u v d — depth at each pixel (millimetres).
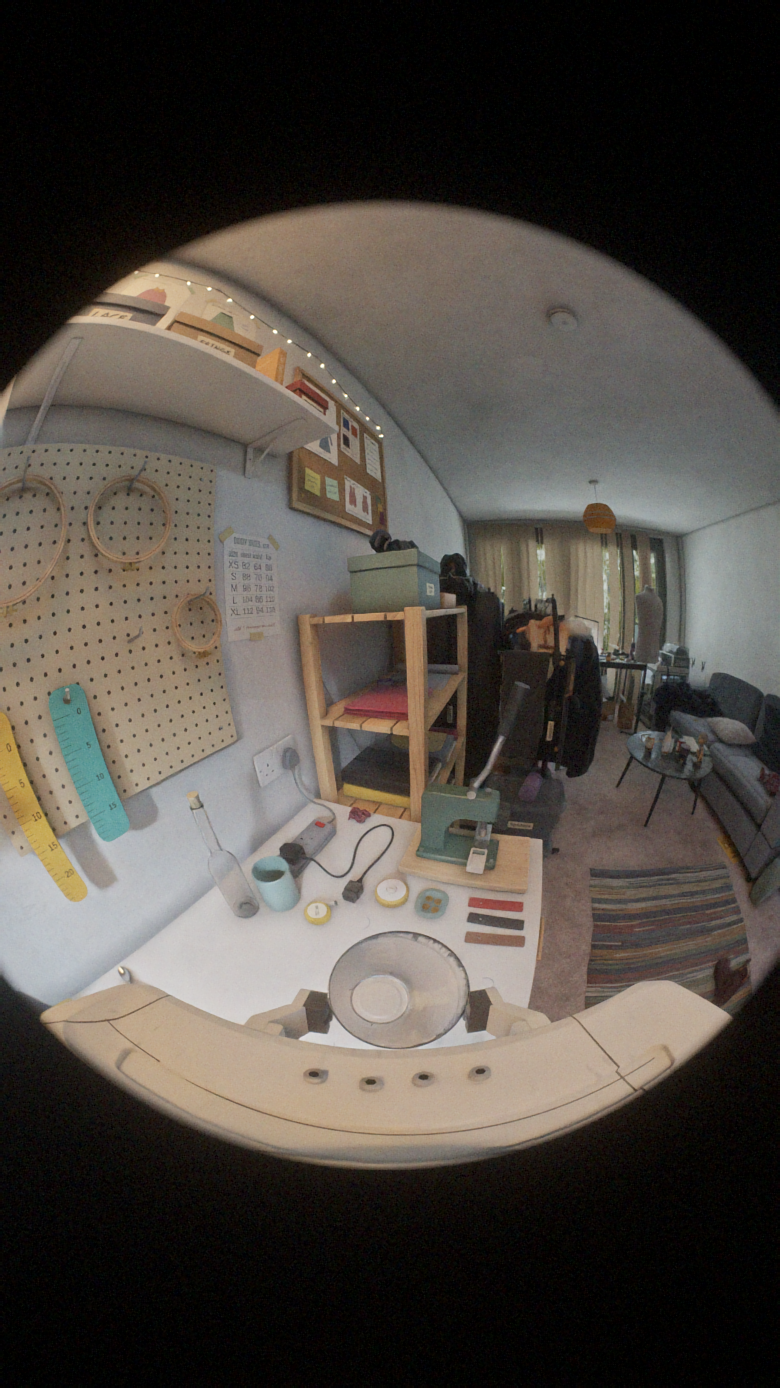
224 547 533
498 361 694
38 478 118
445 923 427
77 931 175
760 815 521
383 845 654
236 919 418
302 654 775
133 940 279
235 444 486
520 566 3434
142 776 376
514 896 460
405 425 1341
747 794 699
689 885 713
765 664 1017
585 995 493
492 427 1290
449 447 1607
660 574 2693
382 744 1176
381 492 1187
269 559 662
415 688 671
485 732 1696
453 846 583
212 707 523
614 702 2842
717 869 668
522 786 1122
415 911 454
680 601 2605
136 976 207
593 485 1753
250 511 580
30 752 188
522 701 453
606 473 1526
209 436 417
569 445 1300
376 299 386
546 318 344
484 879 498
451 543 2685
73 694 252
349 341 620
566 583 3232
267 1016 57
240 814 610
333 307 411
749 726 1064
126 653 351
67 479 177
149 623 386
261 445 530
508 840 596
